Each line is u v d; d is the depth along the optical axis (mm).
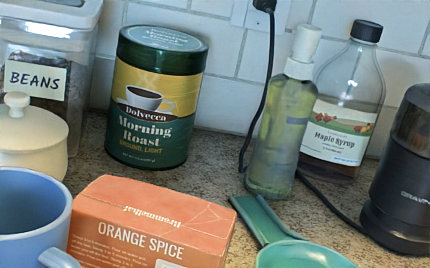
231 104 727
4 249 311
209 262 382
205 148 690
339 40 697
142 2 670
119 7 670
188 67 571
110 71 703
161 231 390
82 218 395
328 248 508
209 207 432
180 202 429
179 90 578
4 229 394
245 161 679
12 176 379
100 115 718
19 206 389
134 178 588
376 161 762
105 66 700
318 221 582
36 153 465
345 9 679
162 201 425
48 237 327
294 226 564
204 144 701
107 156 620
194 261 385
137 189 434
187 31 684
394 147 535
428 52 705
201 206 430
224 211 432
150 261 394
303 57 551
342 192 655
